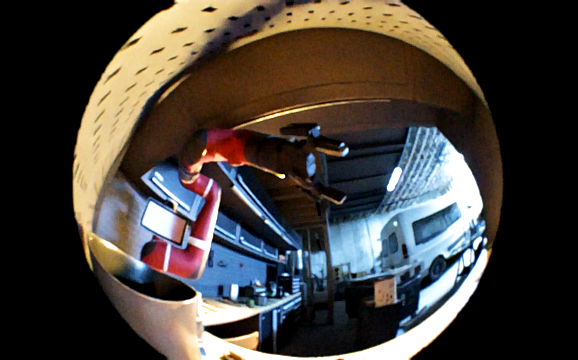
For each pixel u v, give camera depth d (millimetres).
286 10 53
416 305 668
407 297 851
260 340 643
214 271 1158
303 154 201
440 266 1441
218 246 1357
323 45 182
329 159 1673
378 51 161
